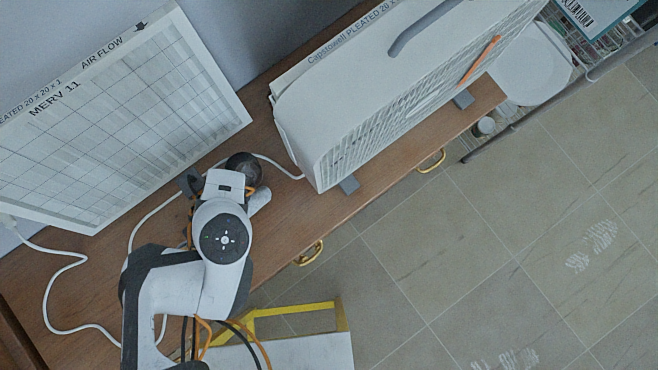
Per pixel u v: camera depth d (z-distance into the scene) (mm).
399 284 2049
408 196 2099
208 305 713
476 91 1283
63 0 664
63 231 1246
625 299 2030
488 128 1879
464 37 736
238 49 1105
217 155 1268
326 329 2028
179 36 876
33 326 1214
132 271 685
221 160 1261
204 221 682
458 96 1270
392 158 1261
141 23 799
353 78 729
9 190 927
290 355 1159
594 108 2143
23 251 1240
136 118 988
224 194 816
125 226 1246
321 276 2057
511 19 838
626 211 2080
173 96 990
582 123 2134
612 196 2089
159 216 1248
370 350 2014
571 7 1076
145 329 624
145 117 986
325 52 752
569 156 2115
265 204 1249
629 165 2107
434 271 2055
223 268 684
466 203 2092
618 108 2141
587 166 2108
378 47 735
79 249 1239
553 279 2045
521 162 2114
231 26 1001
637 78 2159
